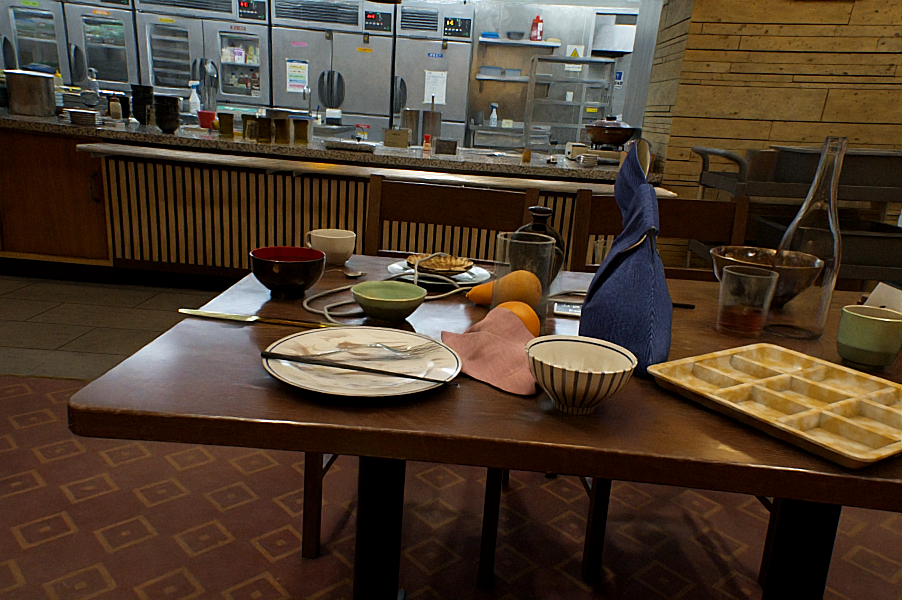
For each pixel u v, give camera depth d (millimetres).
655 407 784
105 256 3704
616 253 911
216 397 729
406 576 1605
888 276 2904
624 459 676
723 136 3314
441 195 1843
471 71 7895
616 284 894
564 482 2057
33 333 2963
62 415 2271
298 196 3532
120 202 3605
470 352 863
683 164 3356
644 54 4017
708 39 3209
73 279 3741
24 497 1835
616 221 1877
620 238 934
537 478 2067
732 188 2900
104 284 3728
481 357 849
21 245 3711
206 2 7204
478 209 1833
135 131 3512
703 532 1873
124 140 3500
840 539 1909
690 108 3290
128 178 3570
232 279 3741
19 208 3659
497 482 1514
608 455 676
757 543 1850
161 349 852
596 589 1615
